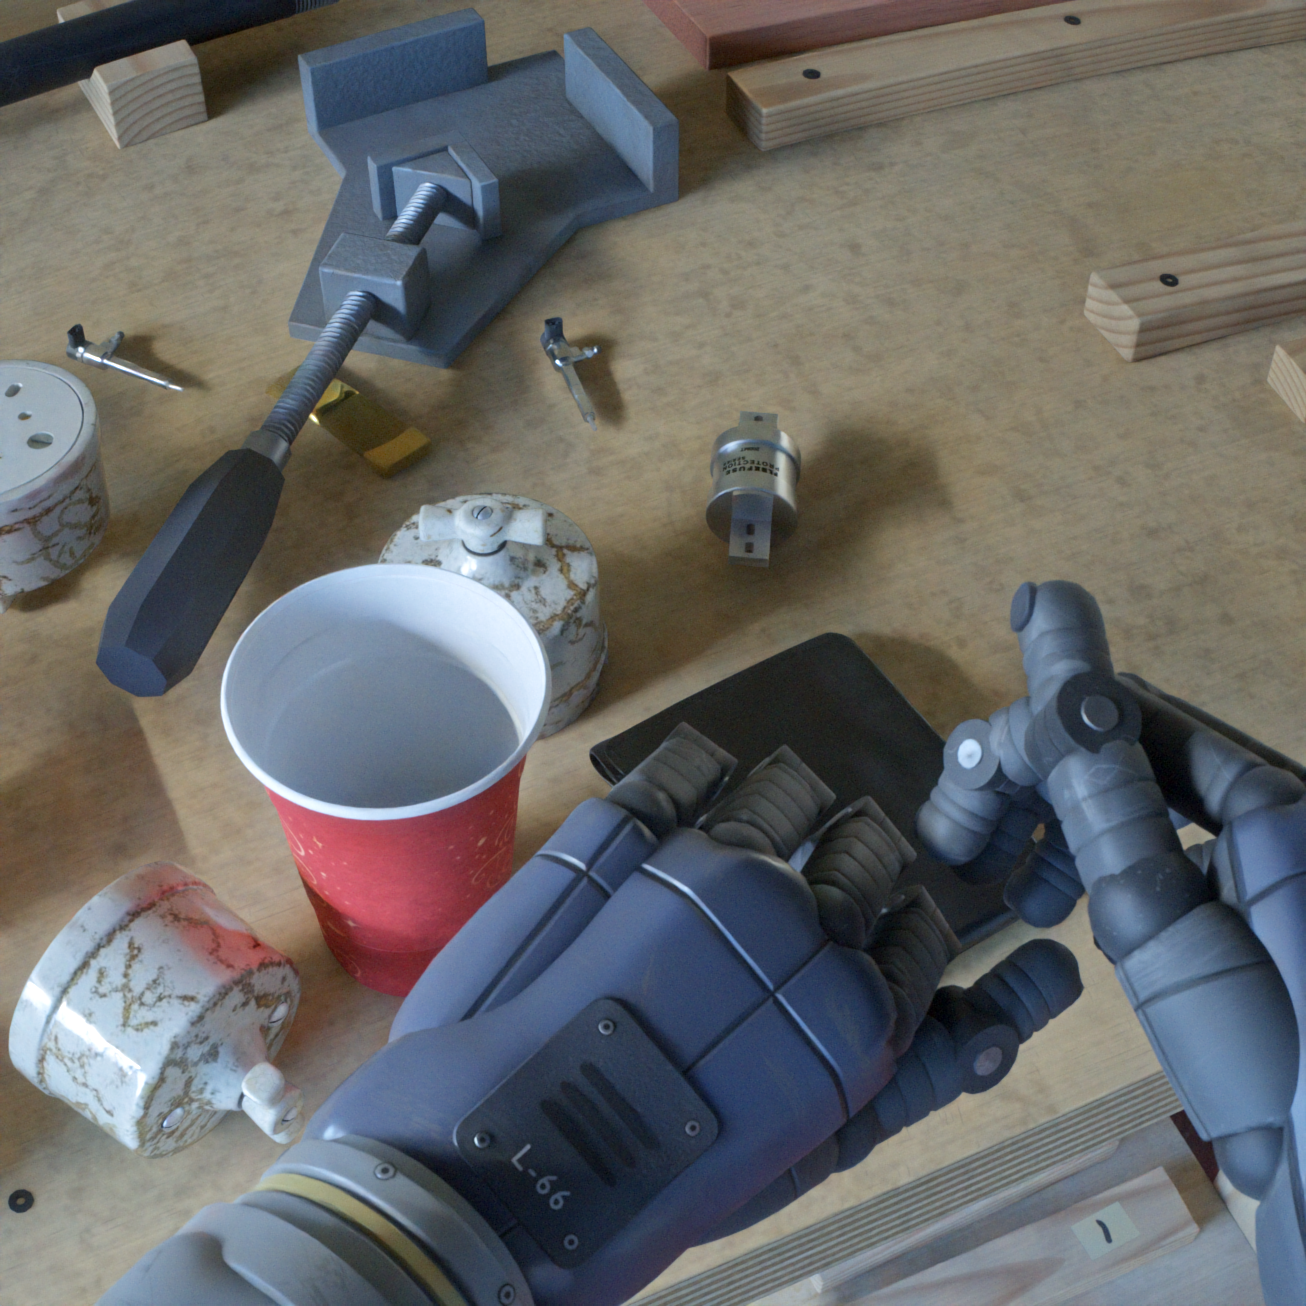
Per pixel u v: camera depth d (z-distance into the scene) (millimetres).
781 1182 426
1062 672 379
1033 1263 1225
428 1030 408
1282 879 361
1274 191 767
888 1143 589
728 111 792
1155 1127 1279
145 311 760
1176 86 801
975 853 429
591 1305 407
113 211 790
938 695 656
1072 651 379
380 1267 377
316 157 797
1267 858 363
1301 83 803
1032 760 388
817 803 446
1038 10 794
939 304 739
